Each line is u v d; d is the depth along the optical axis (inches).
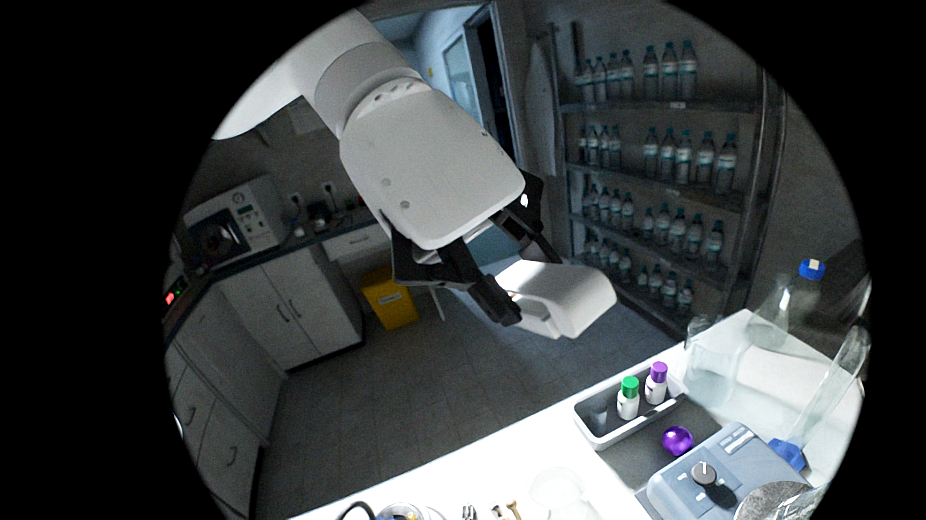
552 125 80.62
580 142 71.93
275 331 73.61
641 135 59.62
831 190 32.41
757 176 36.64
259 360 71.64
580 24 59.52
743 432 13.98
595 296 6.66
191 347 48.74
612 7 49.73
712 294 59.12
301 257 67.92
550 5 64.14
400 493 17.25
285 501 52.07
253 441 57.80
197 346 48.92
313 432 65.18
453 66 137.49
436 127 7.66
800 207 37.76
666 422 18.20
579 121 73.70
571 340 76.11
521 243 9.46
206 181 65.17
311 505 51.12
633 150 63.40
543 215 111.14
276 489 54.30
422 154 7.40
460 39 116.81
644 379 20.36
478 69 121.99
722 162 42.11
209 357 53.45
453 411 64.48
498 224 9.51
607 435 16.60
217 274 61.48
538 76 77.72
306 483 54.95
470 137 8.09
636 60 52.04
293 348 77.83
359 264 94.30
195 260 61.35
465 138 8.00
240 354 64.62
